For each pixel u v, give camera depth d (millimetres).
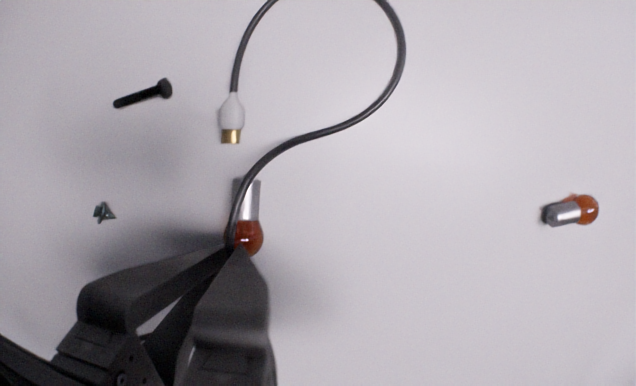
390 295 177
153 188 166
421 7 154
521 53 157
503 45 157
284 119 162
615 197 172
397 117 162
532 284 179
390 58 158
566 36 155
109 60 155
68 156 162
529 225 172
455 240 173
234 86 150
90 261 172
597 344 193
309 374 185
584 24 154
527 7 153
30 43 150
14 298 178
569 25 154
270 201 168
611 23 153
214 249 125
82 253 171
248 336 63
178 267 96
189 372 56
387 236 171
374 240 172
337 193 168
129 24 152
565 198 171
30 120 158
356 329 180
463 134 164
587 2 151
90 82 156
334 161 165
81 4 148
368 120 162
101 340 59
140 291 72
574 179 169
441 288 177
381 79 159
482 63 158
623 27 153
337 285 175
